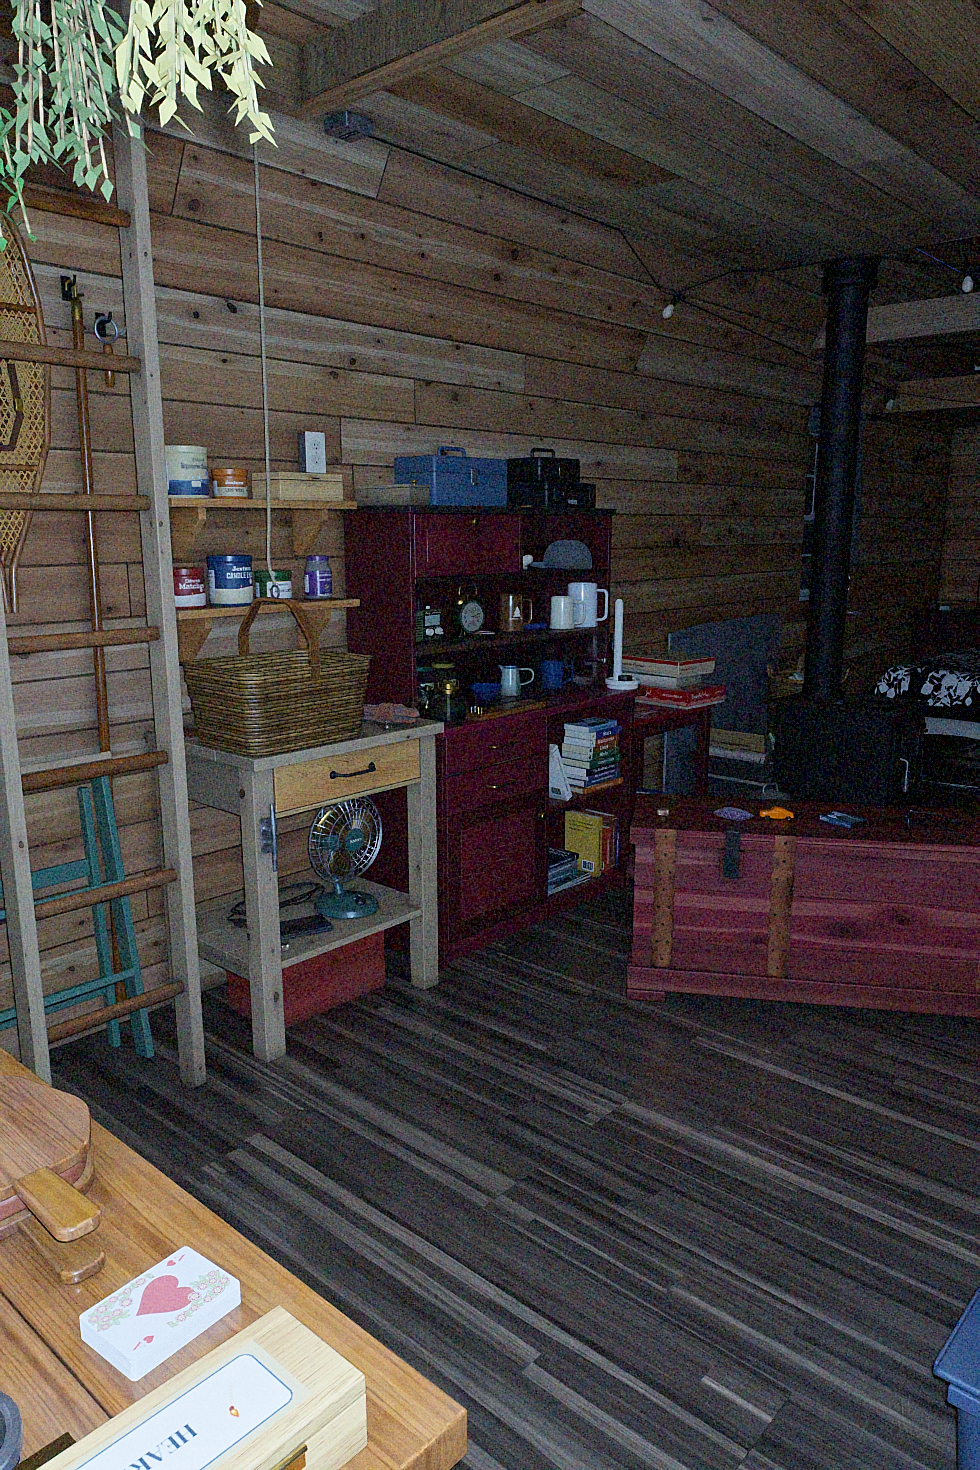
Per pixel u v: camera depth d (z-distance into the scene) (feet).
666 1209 6.720
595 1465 4.890
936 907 8.978
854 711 13.440
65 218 7.721
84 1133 2.814
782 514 17.250
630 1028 9.137
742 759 15.079
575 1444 5.002
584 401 12.900
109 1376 2.183
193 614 8.580
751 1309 5.862
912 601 22.256
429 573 9.950
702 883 9.347
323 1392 1.945
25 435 7.497
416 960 9.892
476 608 11.110
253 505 8.867
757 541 16.733
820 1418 5.147
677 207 10.883
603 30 6.982
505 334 11.553
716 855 9.267
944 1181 7.003
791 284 14.826
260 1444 1.835
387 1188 6.935
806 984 9.305
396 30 7.378
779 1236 6.463
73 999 8.512
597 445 13.217
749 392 15.823
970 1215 6.658
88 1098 8.027
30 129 1.958
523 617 12.550
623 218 11.273
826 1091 8.118
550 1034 9.030
